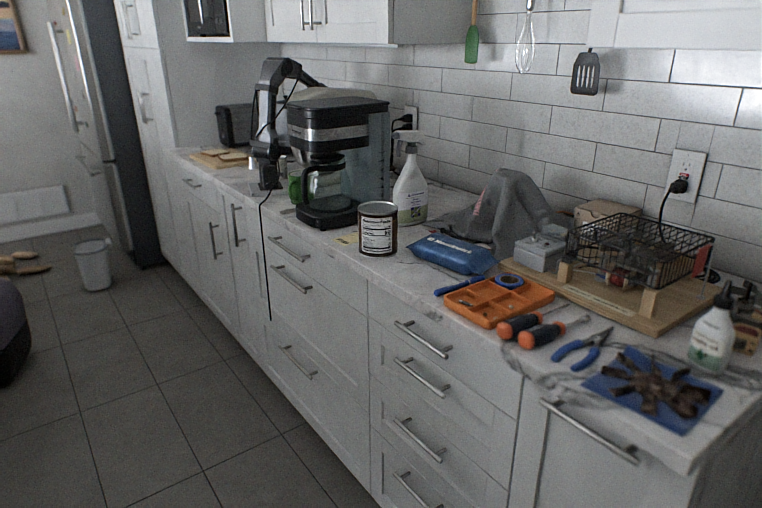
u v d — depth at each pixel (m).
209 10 2.074
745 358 0.865
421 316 1.151
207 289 2.674
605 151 1.338
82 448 1.929
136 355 2.486
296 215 1.508
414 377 1.251
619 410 0.748
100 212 3.711
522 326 0.919
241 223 1.978
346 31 1.584
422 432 1.264
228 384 2.275
